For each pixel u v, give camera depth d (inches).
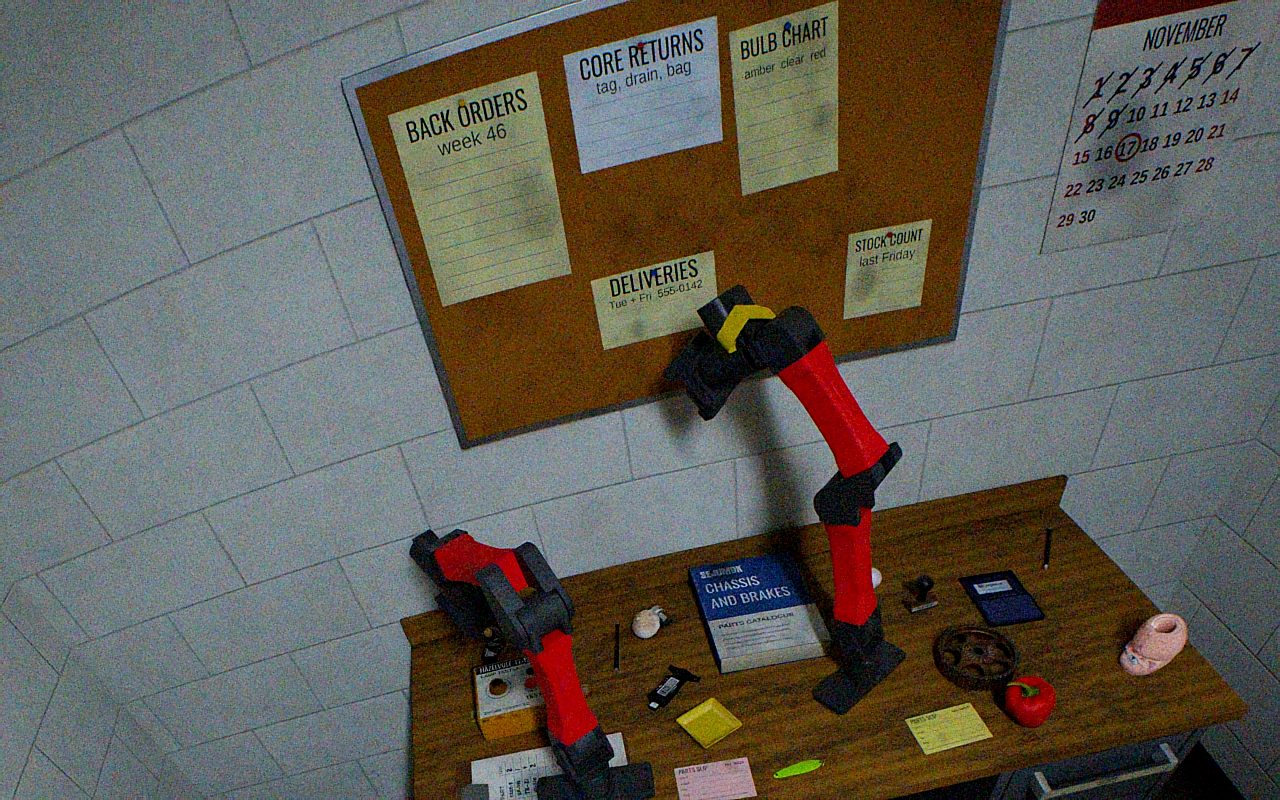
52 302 40.70
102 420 47.32
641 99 34.59
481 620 53.20
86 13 29.96
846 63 33.30
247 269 40.82
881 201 38.86
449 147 36.02
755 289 43.15
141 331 42.94
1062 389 49.41
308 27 31.56
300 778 80.84
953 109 34.92
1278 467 51.36
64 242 38.13
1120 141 36.32
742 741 51.26
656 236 40.45
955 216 39.46
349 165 36.88
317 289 42.27
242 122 34.61
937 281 42.65
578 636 61.23
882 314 44.45
